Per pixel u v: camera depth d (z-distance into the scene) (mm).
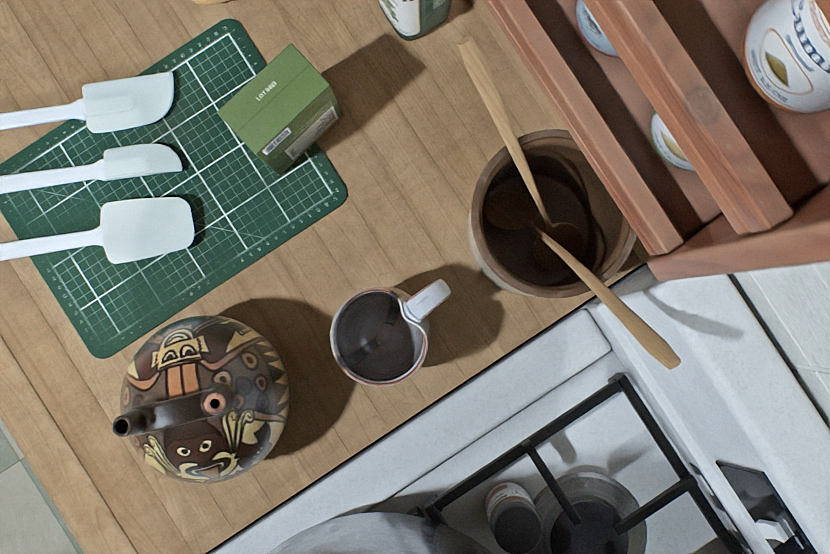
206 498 862
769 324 681
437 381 866
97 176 860
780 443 674
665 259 440
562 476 874
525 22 443
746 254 334
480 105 875
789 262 301
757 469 705
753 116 326
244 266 867
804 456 674
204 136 872
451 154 873
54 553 1762
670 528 872
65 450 864
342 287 869
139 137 872
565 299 868
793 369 693
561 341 862
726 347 677
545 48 443
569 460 875
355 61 877
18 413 865
